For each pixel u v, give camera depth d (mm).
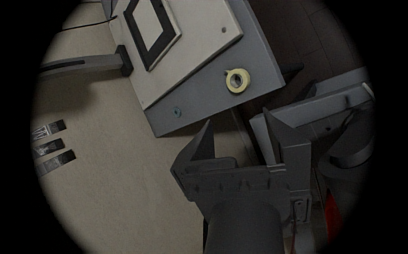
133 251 553
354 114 163
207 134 178
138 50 530
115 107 655
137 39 519
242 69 348
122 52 601
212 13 330
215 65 398
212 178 113
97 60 539
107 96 641
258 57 323
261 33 315
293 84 969
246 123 1299
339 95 179
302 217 134
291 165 114
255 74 340
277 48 955
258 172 100
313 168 230
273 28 925
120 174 606
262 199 105
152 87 581
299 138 109
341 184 90
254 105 1199
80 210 477
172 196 737
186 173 133
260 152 1304
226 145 1108
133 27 512
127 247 544
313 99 209
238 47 343
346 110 173
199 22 359
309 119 213
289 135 116
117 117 652
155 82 558
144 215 626
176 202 743
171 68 478
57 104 503
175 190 755
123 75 645
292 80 965
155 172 710
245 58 342
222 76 396
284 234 126
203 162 125
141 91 645
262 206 103
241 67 356
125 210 582
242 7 304
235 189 110
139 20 483
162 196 703
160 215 672
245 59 343
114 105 654
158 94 571
